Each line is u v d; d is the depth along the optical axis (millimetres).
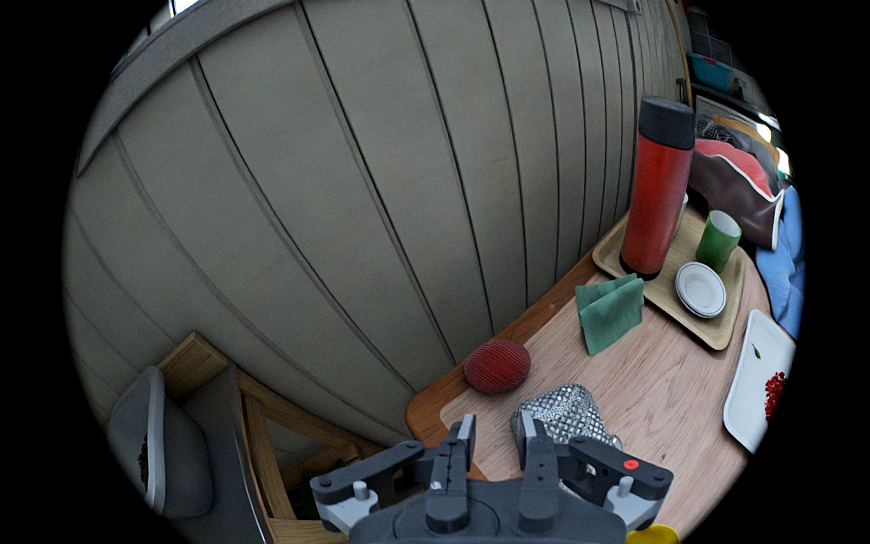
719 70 530
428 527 50
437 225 392
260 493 181
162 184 166
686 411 196
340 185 289
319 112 234
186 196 190
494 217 448
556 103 395
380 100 261
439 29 241
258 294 290
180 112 146
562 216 569
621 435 222
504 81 326
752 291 232
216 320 267
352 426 538
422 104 288
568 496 56
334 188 287
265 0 123
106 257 136
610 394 265
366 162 293
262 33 153
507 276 555
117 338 167
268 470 219
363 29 204
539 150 429
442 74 278
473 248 463
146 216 165
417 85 272
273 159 232
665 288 330
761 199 234
